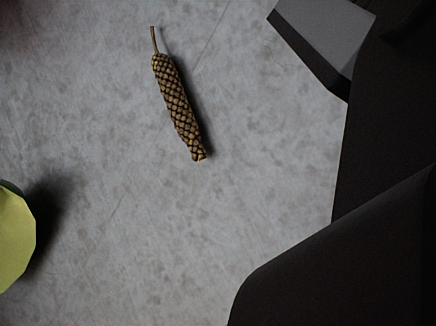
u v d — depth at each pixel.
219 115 0.168
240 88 0.164
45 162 0.205
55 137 0.201
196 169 0.174
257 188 0.165
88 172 0.195
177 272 0.181
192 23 0.170
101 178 0.193
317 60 0.057
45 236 0.208
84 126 0.194
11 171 0.213
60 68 0.197
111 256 0.194
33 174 0.208
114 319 0.196
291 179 0.159
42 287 0.211
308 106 0.155
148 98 0.180
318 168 0.155
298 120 0.157
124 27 0.182
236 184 0.168
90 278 0.200
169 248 0.182
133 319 0.192
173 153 0.178
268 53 0.159
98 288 0.198
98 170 0.193
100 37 0.187
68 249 0.203
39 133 0.205
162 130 0.179
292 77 0.156
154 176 0.182
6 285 0.209
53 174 0.203
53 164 0.203
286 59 0.157
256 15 0.160
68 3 0.192
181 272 0.181
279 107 0.159
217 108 0.169
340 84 0.051
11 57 0.207
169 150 0.178
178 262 0.181
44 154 0.204
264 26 0.159
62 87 0.197
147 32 0.178
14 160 0.212
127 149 0.186
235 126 0.166
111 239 0.193
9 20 0.206
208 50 0.168
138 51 0.180
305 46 0.062
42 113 0.203
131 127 0.185
